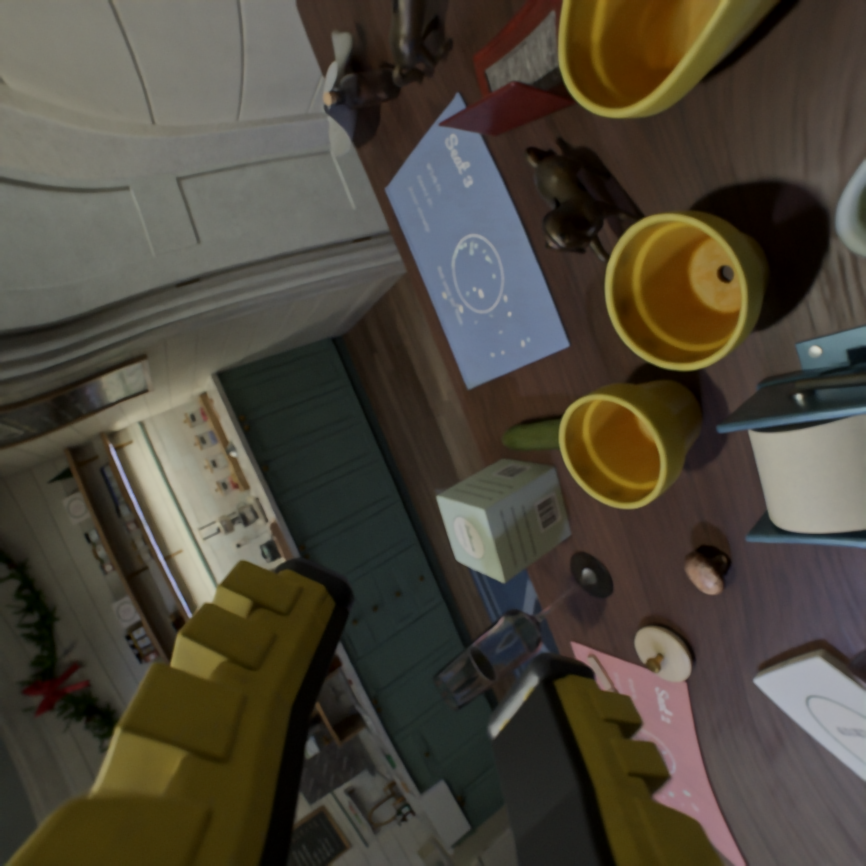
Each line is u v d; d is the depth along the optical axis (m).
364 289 2.314
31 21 0.599
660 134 0.329
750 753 0.500
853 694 0.373
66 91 0.648
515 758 0.078
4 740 2.532
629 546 0.543
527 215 0.472
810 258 0.289
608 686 0.668
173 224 1.606
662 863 0.054
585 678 0.083
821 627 0.379
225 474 3.242
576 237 0.345
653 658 0.535
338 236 1.924
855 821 0.450
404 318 2.445
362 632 3.006
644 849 0.055
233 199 1.724
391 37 0.424
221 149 0.812
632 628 0.593
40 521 2.679
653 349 0.328
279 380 2.891
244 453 2.764
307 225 1.861
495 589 2.826
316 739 3.132
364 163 0.655
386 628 3.085
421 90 0.504
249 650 0.057
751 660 0.452
